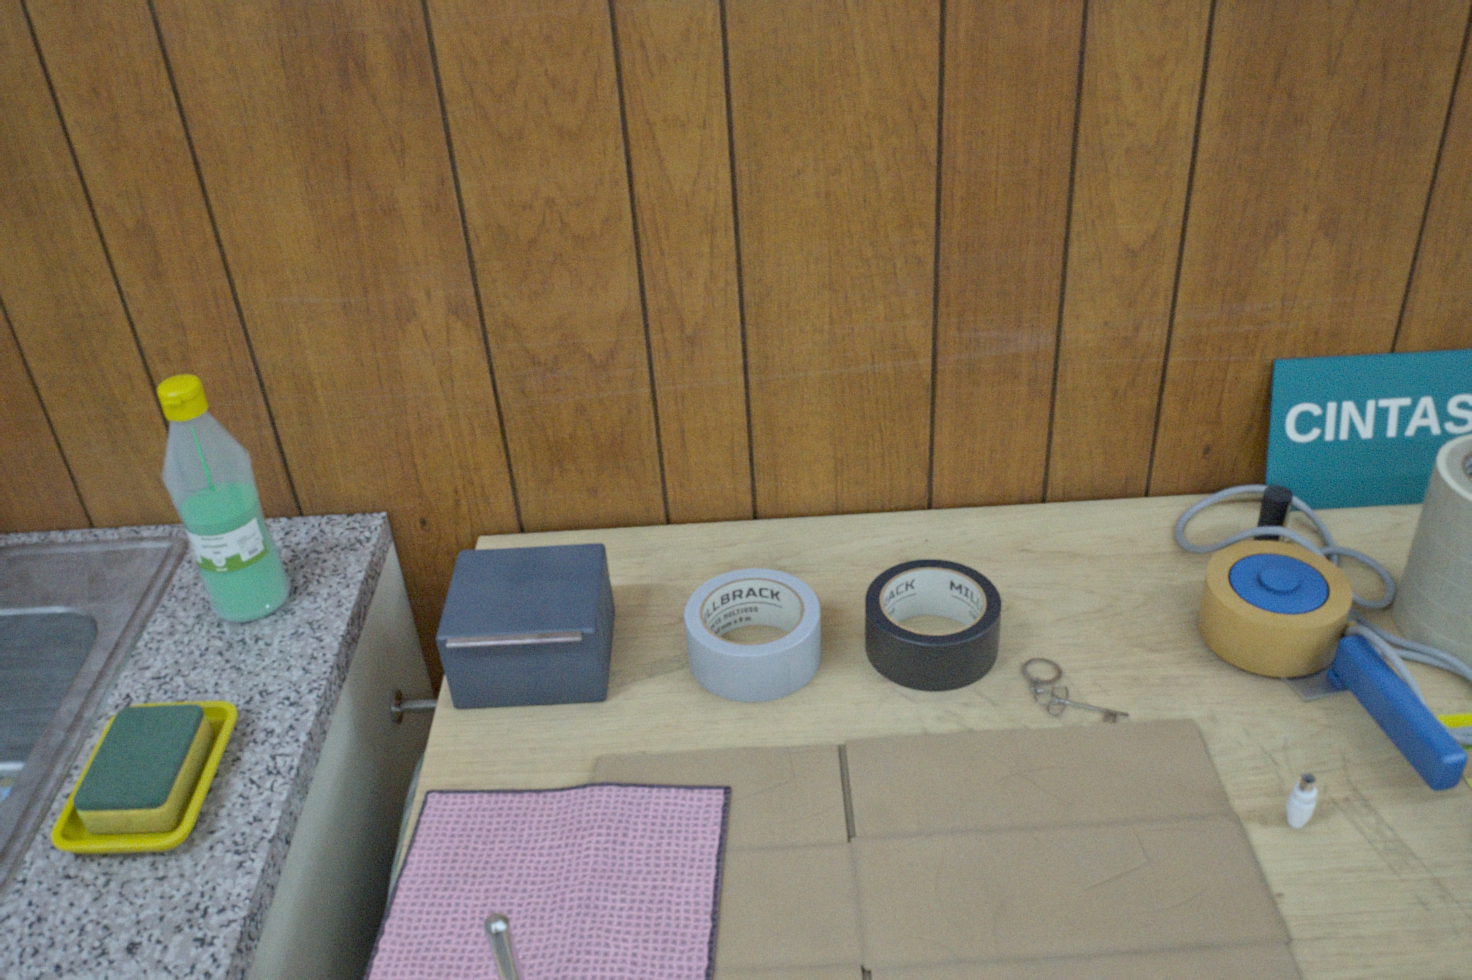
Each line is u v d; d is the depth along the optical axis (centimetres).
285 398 110.3
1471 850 82.5
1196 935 78.0
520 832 88.7
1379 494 113.4
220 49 93.4
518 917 82.7
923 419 112.6
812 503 117.5
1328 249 104.0
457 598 98.8
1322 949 77.3
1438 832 83.9
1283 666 95.6
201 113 96.0
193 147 97.8
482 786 92.8
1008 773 89.9
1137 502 116.6
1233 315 107.3
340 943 97.6
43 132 96.5
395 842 113.5
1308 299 106.5
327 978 94.3
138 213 100.5
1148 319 107.4
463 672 97.1
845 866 84.1
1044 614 104.7
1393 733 88.4
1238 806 87.0
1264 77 95.9
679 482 116.0
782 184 100.2
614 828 87.6
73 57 93.3
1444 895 79.8
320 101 95.8
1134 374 110.4
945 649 95.6
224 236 101.7
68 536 116.8
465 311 106.0
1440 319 107.7
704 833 86.7
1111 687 97.3
